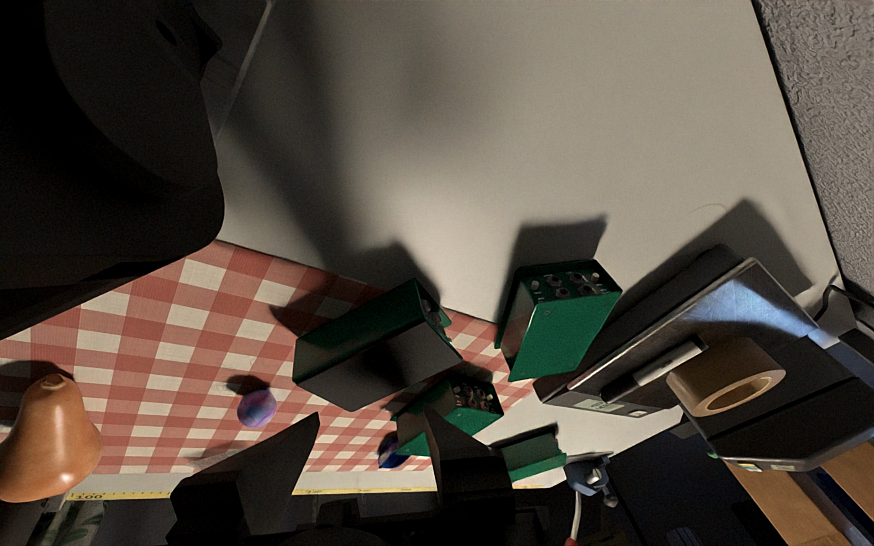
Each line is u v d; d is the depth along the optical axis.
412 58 0.183
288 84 0.178
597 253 0.326
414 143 0.214
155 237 0.073
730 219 0.335
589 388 0.430
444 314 0.332
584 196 0.274
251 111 0.183
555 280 0.310
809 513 0.645
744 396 0.446
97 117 0.059
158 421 0.354
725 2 0.198
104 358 0.279
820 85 0.235
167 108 0.078
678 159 0.269
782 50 0.234
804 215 0.357
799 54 0.226
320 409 0.409
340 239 0.251
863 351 0.613
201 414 0.362
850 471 0.628
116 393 0.311
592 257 0.328
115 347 0.273
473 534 0.142
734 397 0.452
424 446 0.435
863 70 0.200
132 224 0.069
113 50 0.069
